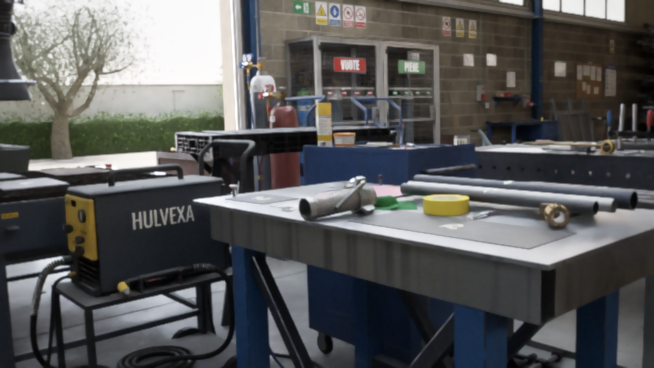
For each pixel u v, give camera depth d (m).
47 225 2.528
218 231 2.016
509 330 2.624
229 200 2.012
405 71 8.580
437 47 8.986
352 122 8.004
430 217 1.568
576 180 3.359
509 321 2.620
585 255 1.159
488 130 10.829
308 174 2.765
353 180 1.687
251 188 5.269
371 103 8.497
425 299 2.240
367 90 8.728
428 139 9.395
